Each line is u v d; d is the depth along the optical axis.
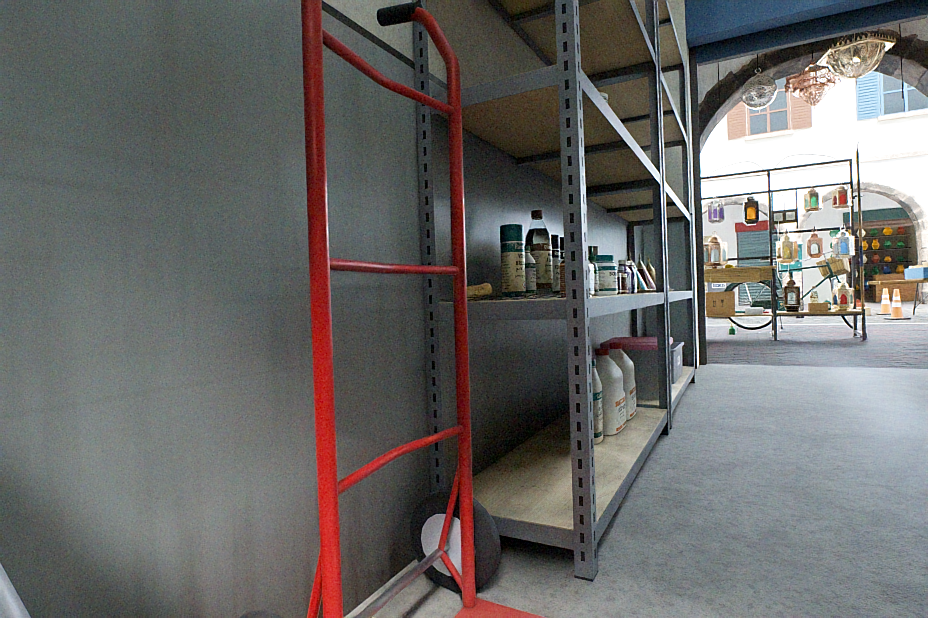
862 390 2.738
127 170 0.626
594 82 2.240
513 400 1.649
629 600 0.960
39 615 0.532
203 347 0.710
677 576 1.034
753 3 3.479
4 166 0.518
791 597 0.943
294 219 0.862
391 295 1.094
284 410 0.833
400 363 1.116
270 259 0.816
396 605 0.974
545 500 1.202
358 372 0.995
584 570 1.034
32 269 0.537
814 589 0.964
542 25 1.759
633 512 1.347
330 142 0.942
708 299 5.776
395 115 1.122
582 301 1.018
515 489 1.278
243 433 0.763
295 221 0.864
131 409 0.623
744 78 5.439
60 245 0.561
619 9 1.673
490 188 1.537
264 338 0.802
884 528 1.190
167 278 0.668
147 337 0.643
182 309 0.685
